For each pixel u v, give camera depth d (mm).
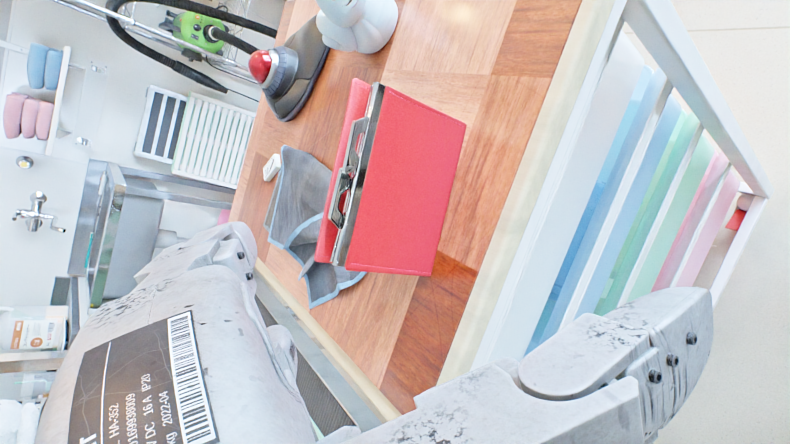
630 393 67
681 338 84
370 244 233
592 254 368
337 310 349
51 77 1553
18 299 1917
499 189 242
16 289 1899
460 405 74
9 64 1644
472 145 262
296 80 439
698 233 555
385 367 295
